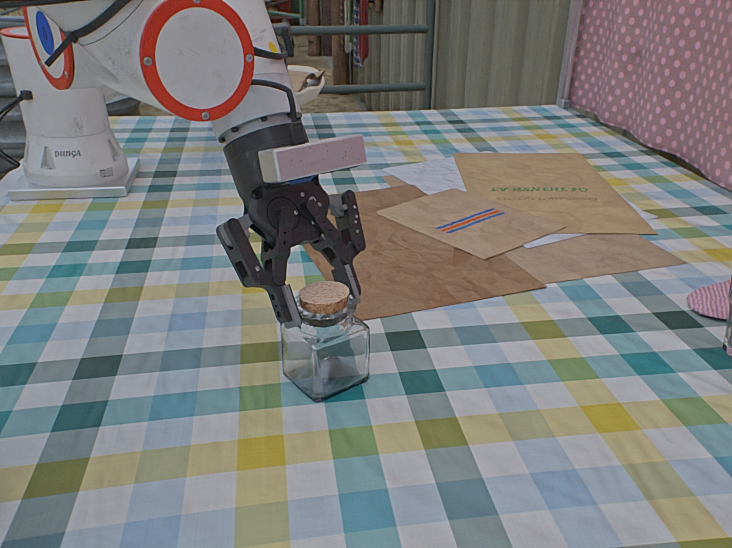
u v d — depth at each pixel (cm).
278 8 882.7
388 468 54.6
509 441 57.6
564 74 165.3
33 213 102.6
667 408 62.1
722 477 54.6
